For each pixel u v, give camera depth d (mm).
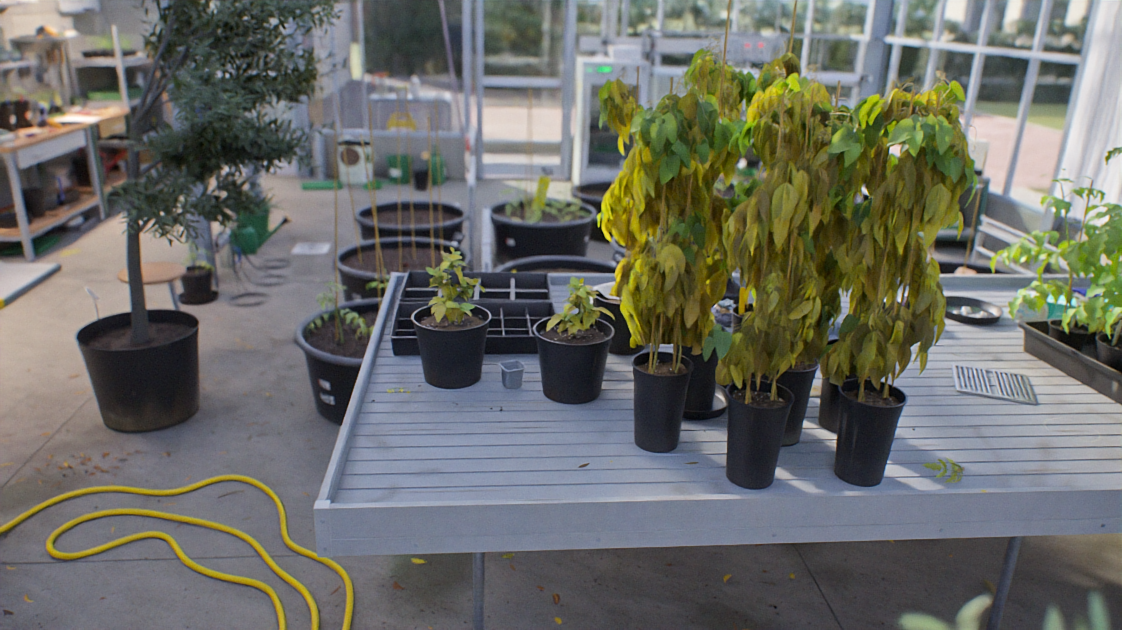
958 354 2853
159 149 3250
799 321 1870
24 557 2853
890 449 2024
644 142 1872
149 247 6275
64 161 7325
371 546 1849
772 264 1858
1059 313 3127
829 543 3078
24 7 6690
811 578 2885
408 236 5697
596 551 2988
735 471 2015
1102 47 5327
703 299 2248
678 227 1955
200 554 2899
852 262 1862
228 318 4979
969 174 1775
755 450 1966
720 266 2235
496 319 2895
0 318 4862
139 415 3630
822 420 2317
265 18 3079
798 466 2128
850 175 1807
